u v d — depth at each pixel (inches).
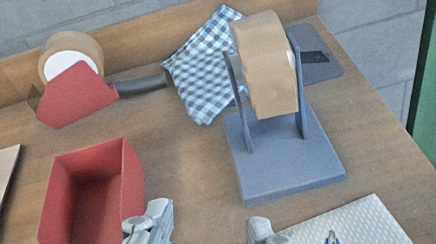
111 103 26.11
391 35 32.78
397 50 34.02
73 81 24.33
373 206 16.67
